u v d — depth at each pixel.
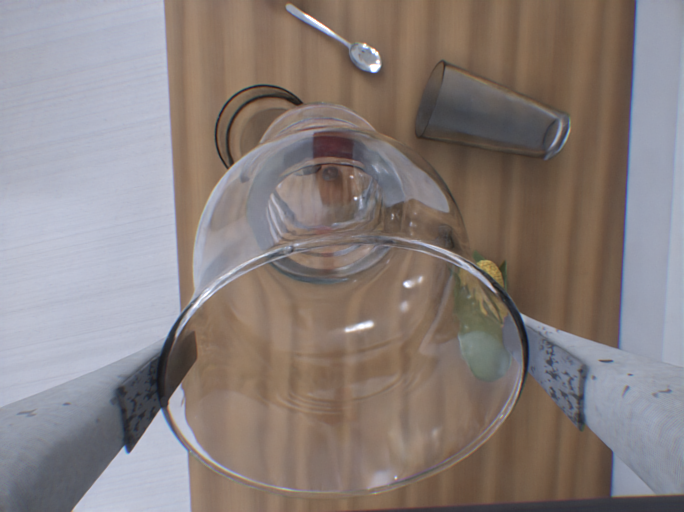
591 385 0.082
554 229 0.551
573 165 0.543
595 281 0.557
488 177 0.545
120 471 1.547
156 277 1.476
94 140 1.432
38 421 0.069
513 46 0.529
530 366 0.106
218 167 0.547
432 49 0.530
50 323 1.496
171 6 0.528
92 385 0.082
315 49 0.532
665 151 0.480
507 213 0.549
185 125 0.542
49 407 0.073
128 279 1.478
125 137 1.430
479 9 0.525
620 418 0.073
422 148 0.542
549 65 0.531
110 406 0.080
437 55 0.531
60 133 1.431
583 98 0.534
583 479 0.584
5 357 1.509
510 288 0.559
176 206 0.552
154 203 1.451
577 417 0.085
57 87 1.416
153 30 1.396
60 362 1.509
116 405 0.082
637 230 0.529
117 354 1.504
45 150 1.437
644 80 0.513
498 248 0.554
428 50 0.530
